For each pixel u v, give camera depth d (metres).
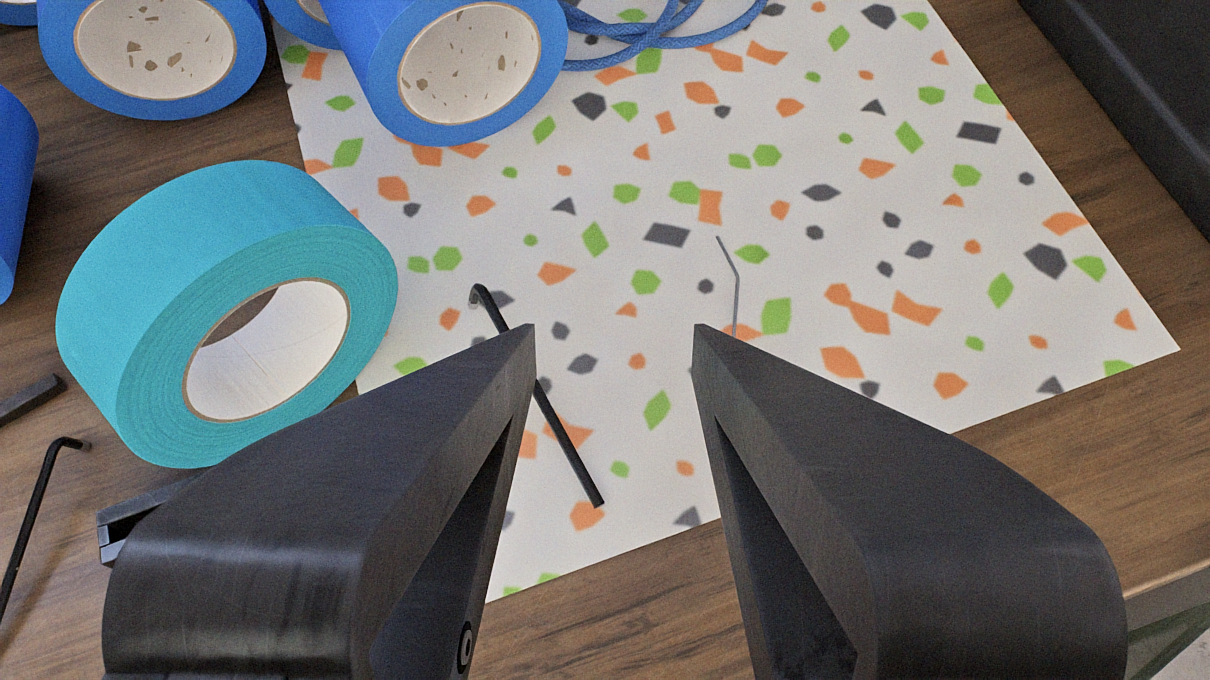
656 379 0.456
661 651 0.398
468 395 0.109
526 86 0.515
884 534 0.074
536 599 0.411
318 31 0.543
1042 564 0.071
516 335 0.136
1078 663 0.070
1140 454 0.426
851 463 0.088
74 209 0.528
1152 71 0.485
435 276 0.491
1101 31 0.500
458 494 0.102
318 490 0.082
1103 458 0.426
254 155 0.539
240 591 0.071
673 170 0.514
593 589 0.412
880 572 0.071
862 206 0.496
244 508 0.078
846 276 0.477
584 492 0.431
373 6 0.447
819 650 0.106
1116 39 0.496
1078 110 0.519
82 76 0.506
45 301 0.500
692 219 0.498
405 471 0.087
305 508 0.078
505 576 0.415
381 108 0.478
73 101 0.567
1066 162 0.503
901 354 0.454
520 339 0.134
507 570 0.416
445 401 0.106
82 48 0.500
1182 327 0.454
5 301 0.502
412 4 0.434
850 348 0.457
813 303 0.470
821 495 0.082
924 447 0.092
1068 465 0.425
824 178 0.506
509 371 0.126
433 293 0.486
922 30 0.552
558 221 0.503
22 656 0.413
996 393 0.442
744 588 0.116
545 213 0.506
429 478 0.089
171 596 0.071
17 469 0.455
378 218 0.511
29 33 0.597
